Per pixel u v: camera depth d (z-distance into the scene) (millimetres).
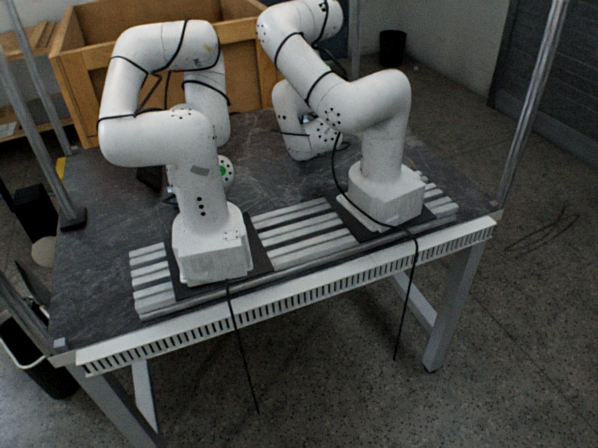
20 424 1253
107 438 1227
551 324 1496
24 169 2491
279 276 764
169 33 651
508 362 1387
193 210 650
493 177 2239
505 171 847
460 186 972
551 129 2478
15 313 570
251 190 987
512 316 1534
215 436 1233
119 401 806
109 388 770
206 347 1482
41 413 1285
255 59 1331
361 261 801
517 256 1775
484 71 2949
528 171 2276
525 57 2501
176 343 703
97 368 664
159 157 583
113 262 815
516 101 2673
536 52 2413
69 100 1153
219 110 759
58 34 1252
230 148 1143
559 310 1542
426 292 1644
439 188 969
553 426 1204
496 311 1556
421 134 2626
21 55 2122
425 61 3548
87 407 1306
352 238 788
